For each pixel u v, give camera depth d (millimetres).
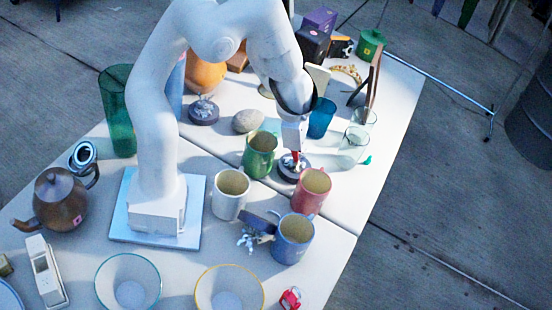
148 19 2791
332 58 1462
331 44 1408
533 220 2175
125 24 2701
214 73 1112
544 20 5957
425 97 2789
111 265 731
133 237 822
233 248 871
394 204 2040
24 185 1666
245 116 1084
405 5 3987
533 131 2474
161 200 808
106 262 721
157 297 698
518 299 1752
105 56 2411
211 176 991
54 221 735
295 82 770
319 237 932
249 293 773
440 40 3575
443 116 2680
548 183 2474
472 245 1949
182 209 810
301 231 880
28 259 735
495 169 2422
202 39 582
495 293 1761
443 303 1685
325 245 920
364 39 1439
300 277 854
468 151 2479
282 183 1019
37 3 2776
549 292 1808
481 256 1909
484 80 3253
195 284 796
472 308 1685
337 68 1401
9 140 1815
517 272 1873
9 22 2543
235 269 778
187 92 1181
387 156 1163
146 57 704
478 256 1906
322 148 1130
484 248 1950
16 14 2629
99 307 713
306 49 1245
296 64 707
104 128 1026
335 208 998
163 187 785
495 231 2048
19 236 763
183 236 850
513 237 2043
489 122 2792
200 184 951
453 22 4048
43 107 2018
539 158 2523
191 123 1098
